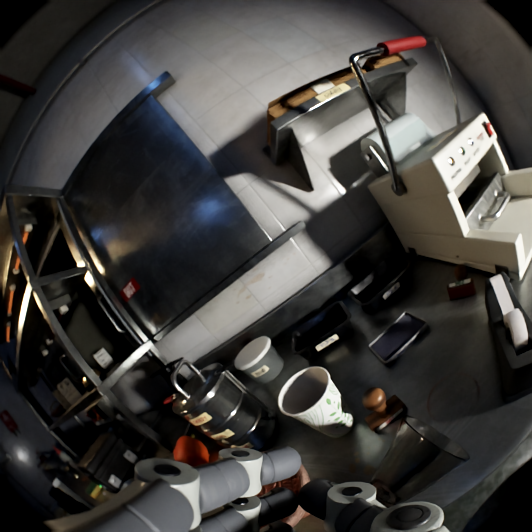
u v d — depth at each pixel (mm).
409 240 459
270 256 609
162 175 543
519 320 97
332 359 397
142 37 455
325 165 560
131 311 619
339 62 485
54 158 563
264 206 586
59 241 666
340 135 541
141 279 598
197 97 529
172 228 568
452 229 277
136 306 614
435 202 285
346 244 595
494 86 287
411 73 464
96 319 2111
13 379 422
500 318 140
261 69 505
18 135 520
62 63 434
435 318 275
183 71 507
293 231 556
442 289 310
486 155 255
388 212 476
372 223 582
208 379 299
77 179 547
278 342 612
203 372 332
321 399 196
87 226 574
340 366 361
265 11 434
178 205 557
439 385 177
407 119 372
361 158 550
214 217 560
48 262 675
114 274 600
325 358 416
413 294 372
